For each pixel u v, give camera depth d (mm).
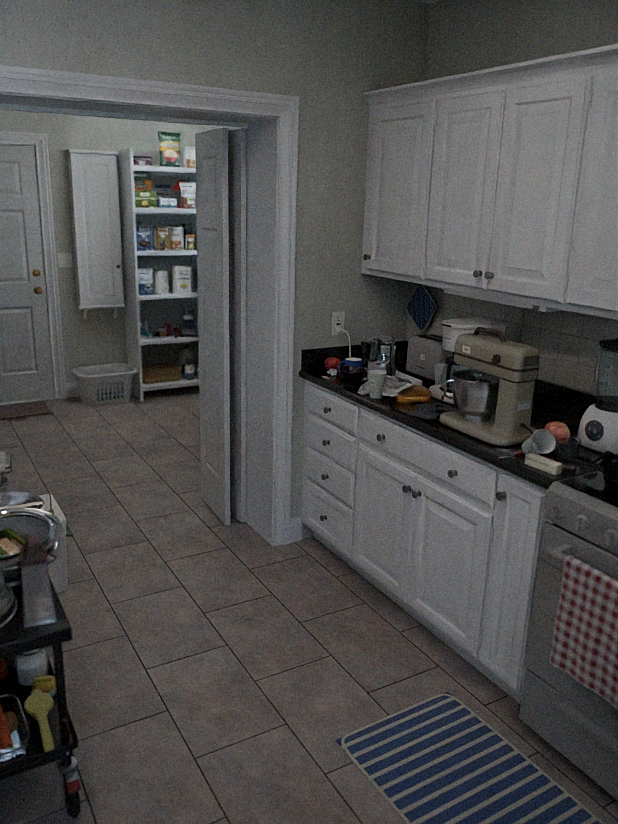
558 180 2392
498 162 2618
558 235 2412
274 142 3115
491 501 2425
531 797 2144
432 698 2558
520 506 2303
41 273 5806
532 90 2433
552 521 2159
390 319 3653
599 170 2250
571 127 2315
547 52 2753
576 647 2045
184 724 2407
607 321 2659
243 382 3661
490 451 2399
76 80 2623
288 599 3172
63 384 6110
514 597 2380
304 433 3556
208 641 2857
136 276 5816
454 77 2727
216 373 3702
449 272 2907
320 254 3348
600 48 2173
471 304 3278
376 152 3233
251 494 3802
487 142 2649
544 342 2932
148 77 2762
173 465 4696
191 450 4980
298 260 3298
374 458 3001
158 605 3097
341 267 3424
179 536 3726
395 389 2984
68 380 6142
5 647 1811
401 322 3693
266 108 3017
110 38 2659
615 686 1941
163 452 4926
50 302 5890
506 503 2352
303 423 3552
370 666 2733
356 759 2270
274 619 3019
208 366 3813
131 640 2850
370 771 2224
